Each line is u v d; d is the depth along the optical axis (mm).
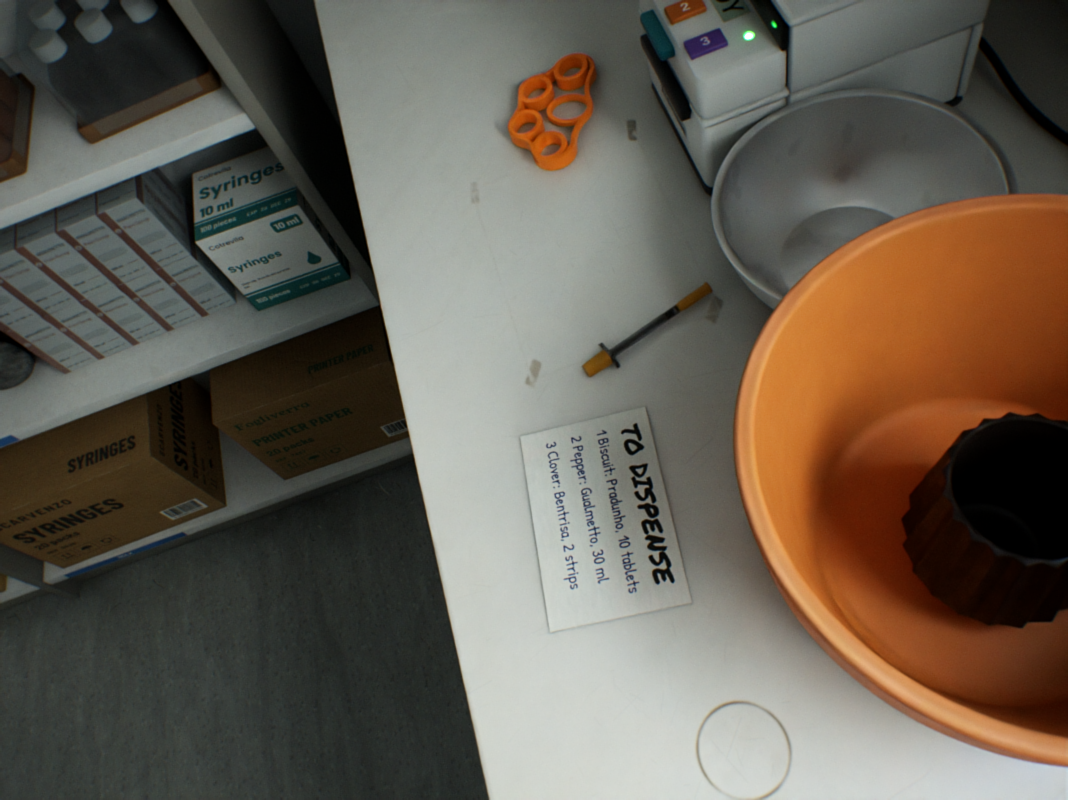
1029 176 580
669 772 464
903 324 462
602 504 541
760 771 454
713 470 536
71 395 1233
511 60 752
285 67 1066
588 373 578
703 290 589
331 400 1406
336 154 1184
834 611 405
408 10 817
